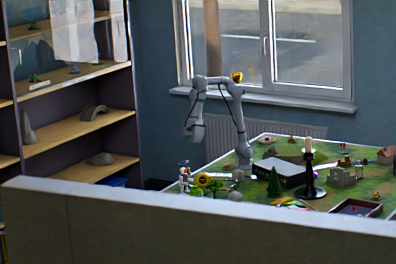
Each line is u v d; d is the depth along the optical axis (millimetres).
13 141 4991
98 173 5726
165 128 6570
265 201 4079
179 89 6343
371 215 3799
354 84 5700
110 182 5886
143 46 6481
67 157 5856
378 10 5489
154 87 6525
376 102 5654
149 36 6430
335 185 4250
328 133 5872
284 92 6043
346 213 3878
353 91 5778
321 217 930
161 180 6711
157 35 6392
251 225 938
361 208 3931
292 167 4326
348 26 5655
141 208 989
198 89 4274
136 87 6502
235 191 4056
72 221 1033
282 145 4929
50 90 5175
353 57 5655
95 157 5907
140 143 6021
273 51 6021
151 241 995
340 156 4702
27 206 1054
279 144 4950
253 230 938
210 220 956
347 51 5703
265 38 5948
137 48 6473
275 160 4442
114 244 1017
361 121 5741
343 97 5802
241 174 4337
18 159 4986
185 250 980
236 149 4552
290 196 4133
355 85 5698
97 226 1020
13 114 4936
